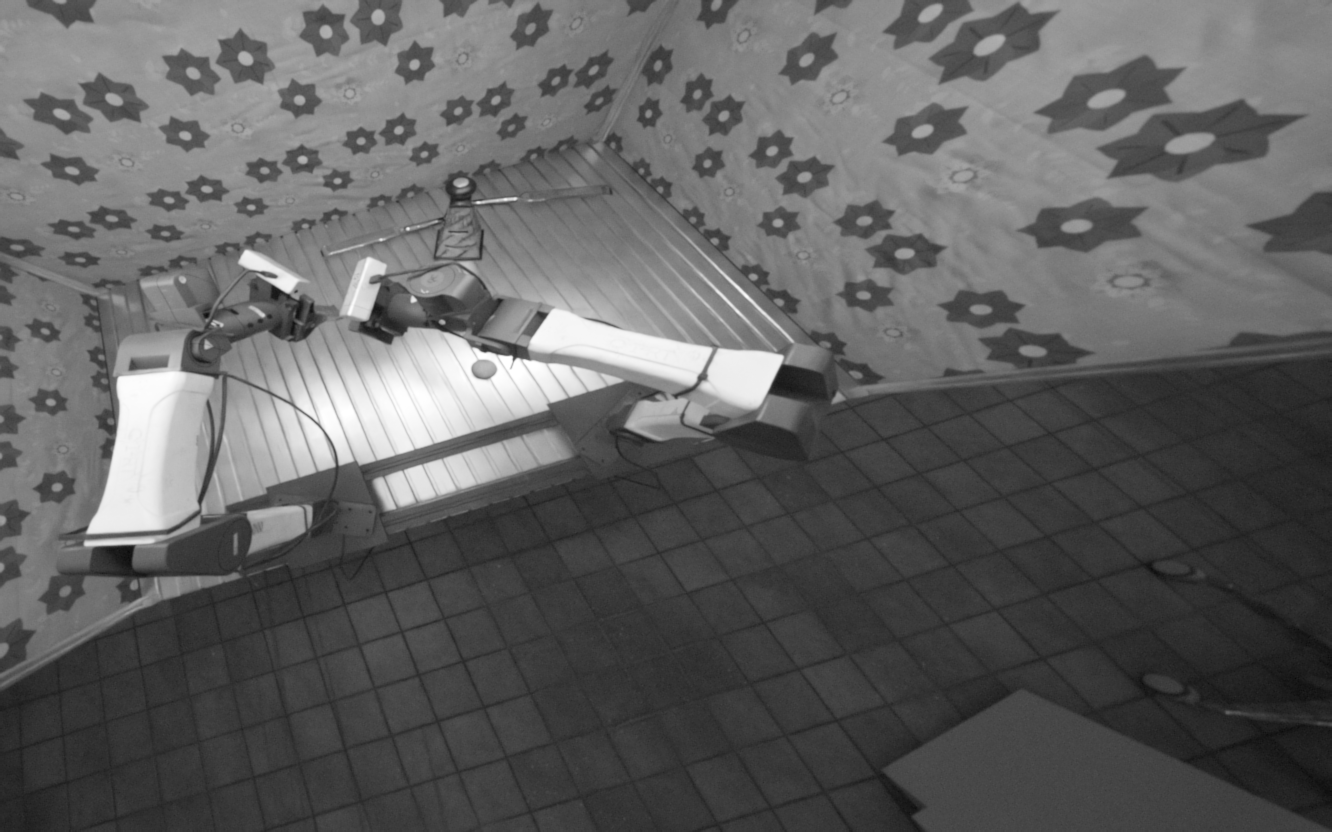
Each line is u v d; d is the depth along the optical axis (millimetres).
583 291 838
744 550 1211
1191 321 380
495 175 992
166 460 306
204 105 618
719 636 1140
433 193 995
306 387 842
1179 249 367
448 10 585
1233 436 1166
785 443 279
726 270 815
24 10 450
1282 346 337
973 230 482
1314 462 1120
